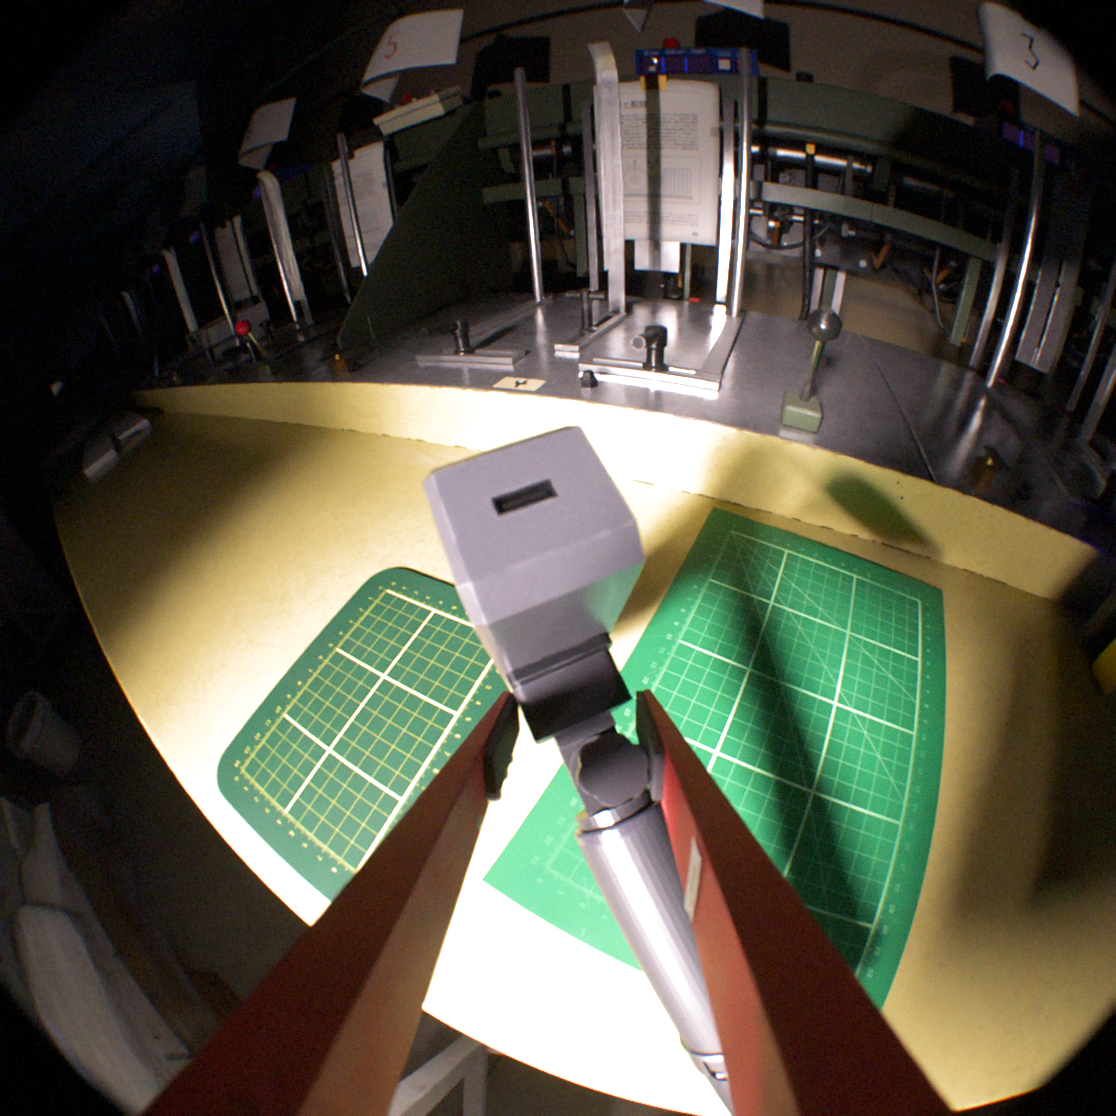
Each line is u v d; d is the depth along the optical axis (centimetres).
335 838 15.3
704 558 26.6
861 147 33.1
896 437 26.3
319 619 24.9
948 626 21.1
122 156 151.0
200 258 93.8
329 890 13.5
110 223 274.2
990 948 7.9
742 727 18.5
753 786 16.4
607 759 7.7
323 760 18.1
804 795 15.7
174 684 21.1
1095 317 25.9
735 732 18.4
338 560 28.8
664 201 50.2
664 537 28.5
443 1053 32.0
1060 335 31.8
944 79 45.3
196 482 40.7
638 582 25.8
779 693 19.6
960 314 41.8
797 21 55.1
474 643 23.0
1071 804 10.9
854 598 23.3
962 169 27.0
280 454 42.3
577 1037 9.6
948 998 7.1
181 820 74.2
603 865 8.3
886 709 17.9
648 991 10.9
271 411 49.0
